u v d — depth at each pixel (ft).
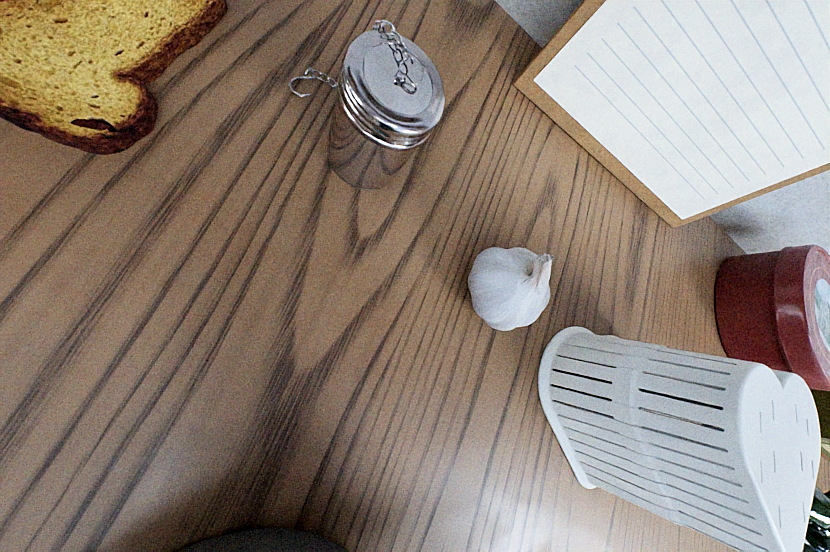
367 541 0.463
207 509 0.384
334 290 0.484
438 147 0.606
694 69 0.605
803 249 0.934
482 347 0.597
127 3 0.383
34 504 0.322
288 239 0.463
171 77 0.420
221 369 0.407
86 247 0.362
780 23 0.522
